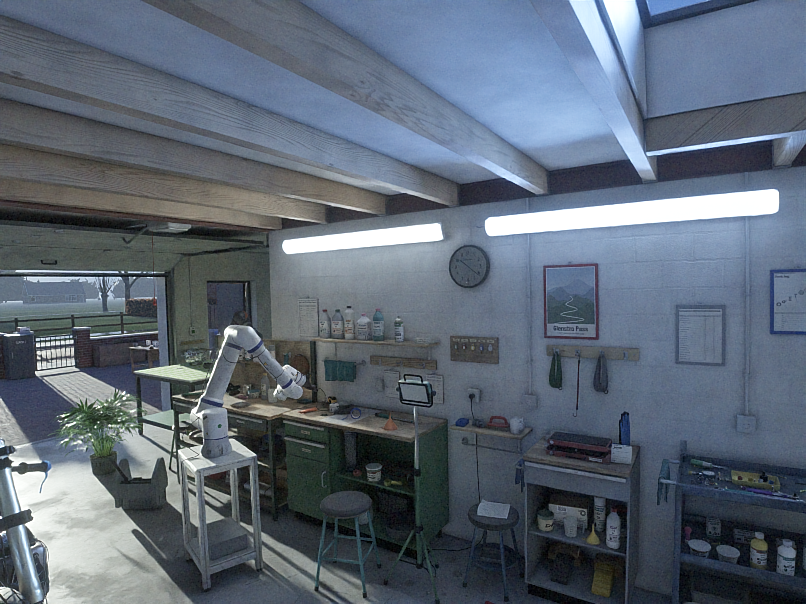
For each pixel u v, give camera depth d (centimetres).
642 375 267.1
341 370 382.3
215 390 315.0
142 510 387.3
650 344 264.1
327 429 341.0
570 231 286.0
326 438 341.8
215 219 364.8
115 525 360.9
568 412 291.4
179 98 150.7
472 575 291.7
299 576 294.4
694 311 250.4
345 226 383.8
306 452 354.0
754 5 173.4
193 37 126.7
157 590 279.3
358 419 342.8
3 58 110.2
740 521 242.2
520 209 302.8
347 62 127.5
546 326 295.7
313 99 173.1
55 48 119.9
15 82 115.9
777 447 232.3
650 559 267.8
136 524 362.9
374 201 342.0
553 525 271.6
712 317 245.8
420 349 349.3
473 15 120.6
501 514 276.4
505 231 297.0
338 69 124.4
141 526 359.7
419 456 306.5
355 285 380.7
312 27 116.0
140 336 1307.0
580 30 101.9
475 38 132.3
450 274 328.5
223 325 872.5
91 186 237.1
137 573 296.8
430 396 274.4
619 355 271.9
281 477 403.3
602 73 123.4
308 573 297.6
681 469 240.5
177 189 277.7
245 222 389.0
